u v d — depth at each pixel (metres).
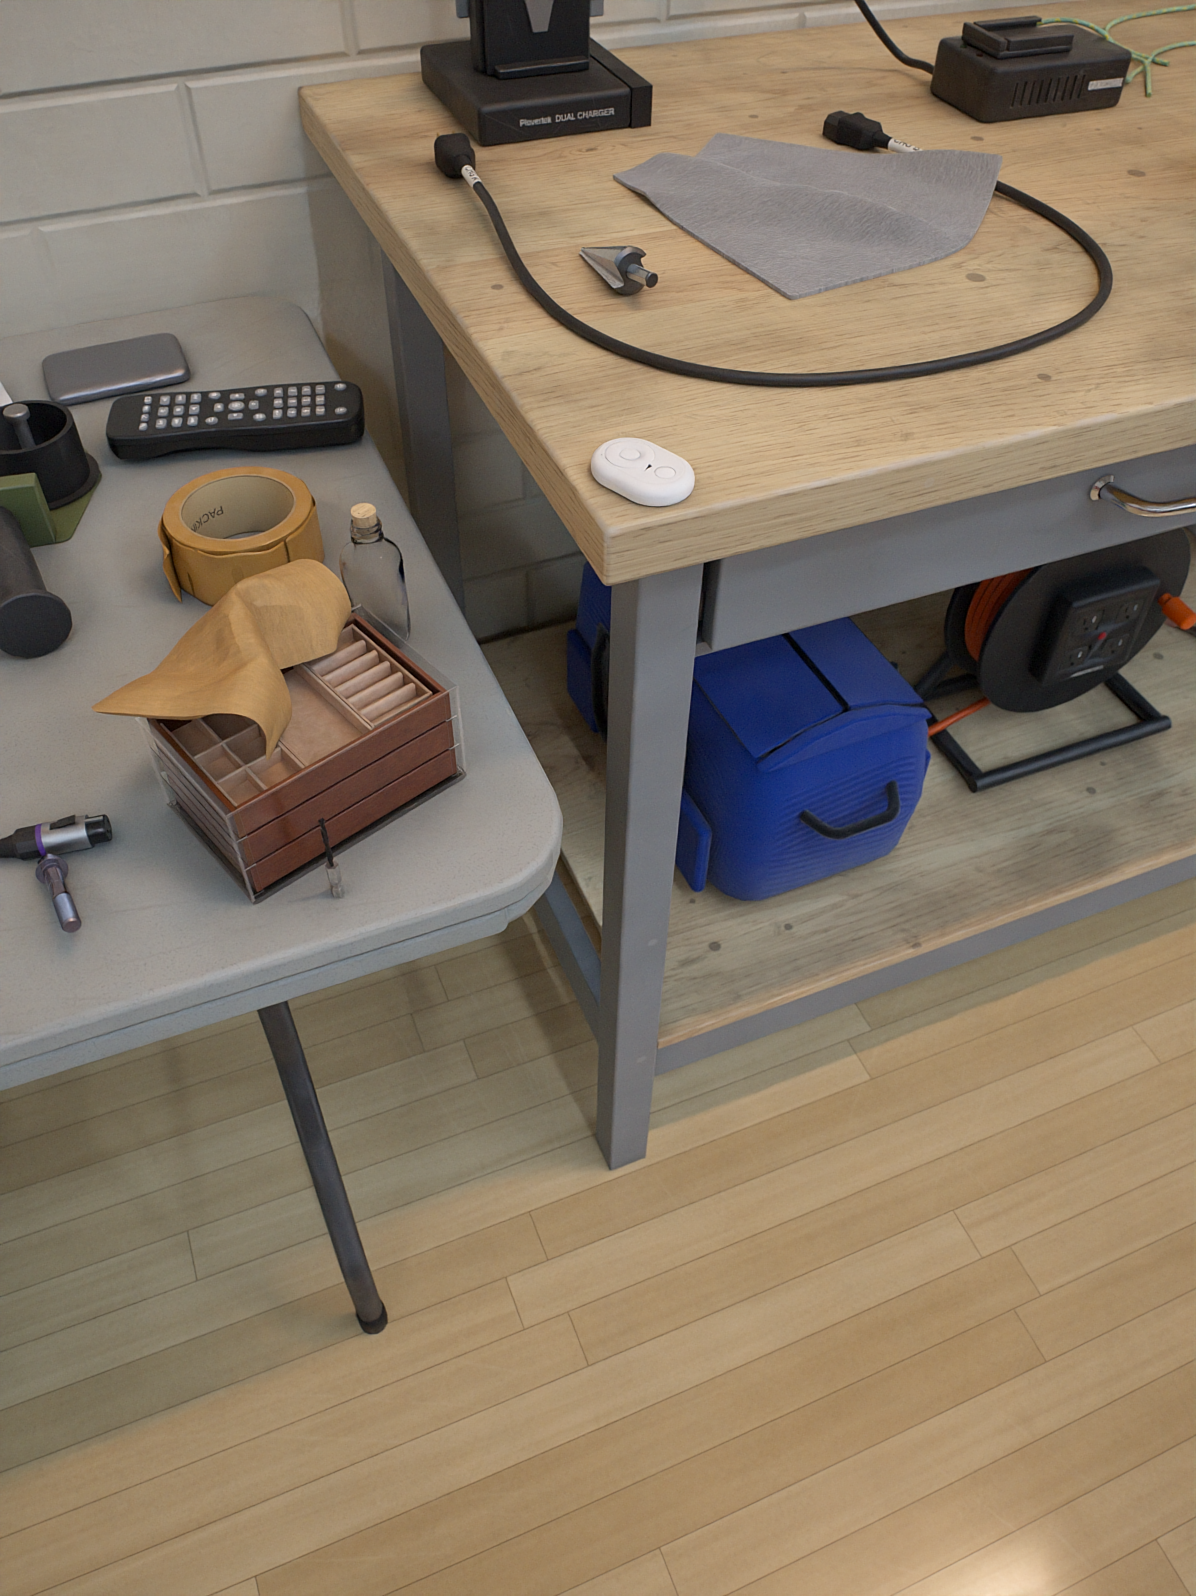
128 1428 1.149
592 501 0.638
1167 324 0.784
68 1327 1.211
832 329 0.770
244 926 0.650
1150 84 1.096
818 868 1.241
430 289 0.819
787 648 1.175
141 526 0.891
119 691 0.616
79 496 0.908
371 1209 1.300
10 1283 1.239
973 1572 1.078
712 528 0.647
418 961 1.517
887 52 1.153
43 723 0.751
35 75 0.989
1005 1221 1.300
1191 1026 1.467
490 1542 1.090
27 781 0.718
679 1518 1.105
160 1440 1.142
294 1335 1.210
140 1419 1.154
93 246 1.099
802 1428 1.159
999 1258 1.273
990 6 1.267
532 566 1.564
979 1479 1.130
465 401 1.360
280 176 1.119
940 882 1.300
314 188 1.139
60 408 0.906
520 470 1.453
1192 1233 1.293
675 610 0.763
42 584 0.794
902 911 1.274
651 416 0.696
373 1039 1.441
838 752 1.137
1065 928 1.565
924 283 0.817
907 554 0.807
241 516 0.875
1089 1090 1.407
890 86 1.086
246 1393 1.172
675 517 0.633
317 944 0.644
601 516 0.629
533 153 0.963
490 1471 1.130
